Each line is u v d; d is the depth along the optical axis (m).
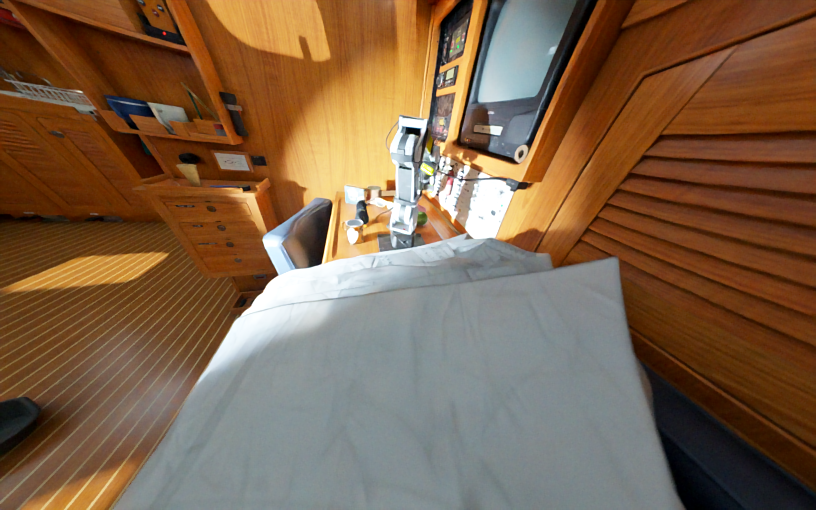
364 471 0.180
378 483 0.173
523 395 0.173
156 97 0.833
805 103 0.231
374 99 0.973
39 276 1.496
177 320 1.254
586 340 0.186
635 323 0.332
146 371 1.034
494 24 0.580
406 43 0.894
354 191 0.987
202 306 1.342
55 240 1.809
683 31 0.290
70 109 1.633
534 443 0.156
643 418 0.151
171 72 0.806
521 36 0.477
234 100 0.833
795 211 0.235
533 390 0.174
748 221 0.254
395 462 0.177
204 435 0.253
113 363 1.064
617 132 0.340
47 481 0.796
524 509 0.145
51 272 1.527
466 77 0.659
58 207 1.930
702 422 0.272
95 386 0.992
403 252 0.423
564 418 0.160
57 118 1.652
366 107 0.983
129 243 1.836
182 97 0.843
